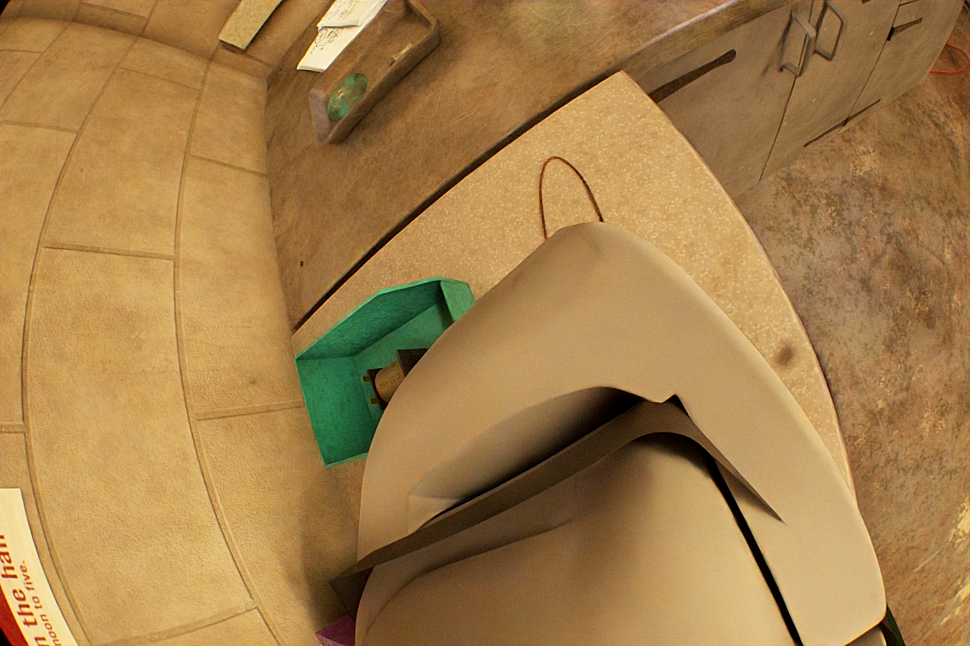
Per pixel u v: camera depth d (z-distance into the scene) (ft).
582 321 0.178
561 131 0.852
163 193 1.073
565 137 0.847
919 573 1.241
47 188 0.506
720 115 1.365
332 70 1.300
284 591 0.842
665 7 0.691
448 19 1.068
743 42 0.886
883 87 1.335
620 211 0.781
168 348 0.924
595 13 0.795
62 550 0.270
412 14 1.162
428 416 0.235
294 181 1.485
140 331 0.842
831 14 0.676
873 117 1.960
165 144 1.120
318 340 0.913
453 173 1.014
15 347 0.344
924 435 1.697
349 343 1.034
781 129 1.686
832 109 1.572
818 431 0.545
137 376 0.779
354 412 1.079
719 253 0.673
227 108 1.566
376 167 1.183
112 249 0.801
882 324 2.118
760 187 2.781
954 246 1.498
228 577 0.719
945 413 1.543
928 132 1.499
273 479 1.063
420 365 0.326
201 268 1.164
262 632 0.680
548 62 0.870
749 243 0.640
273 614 0.755
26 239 0.418
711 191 0.678
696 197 0.695
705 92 1.163
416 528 0.190
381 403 0.948
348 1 1.406
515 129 0.924
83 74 0.592
